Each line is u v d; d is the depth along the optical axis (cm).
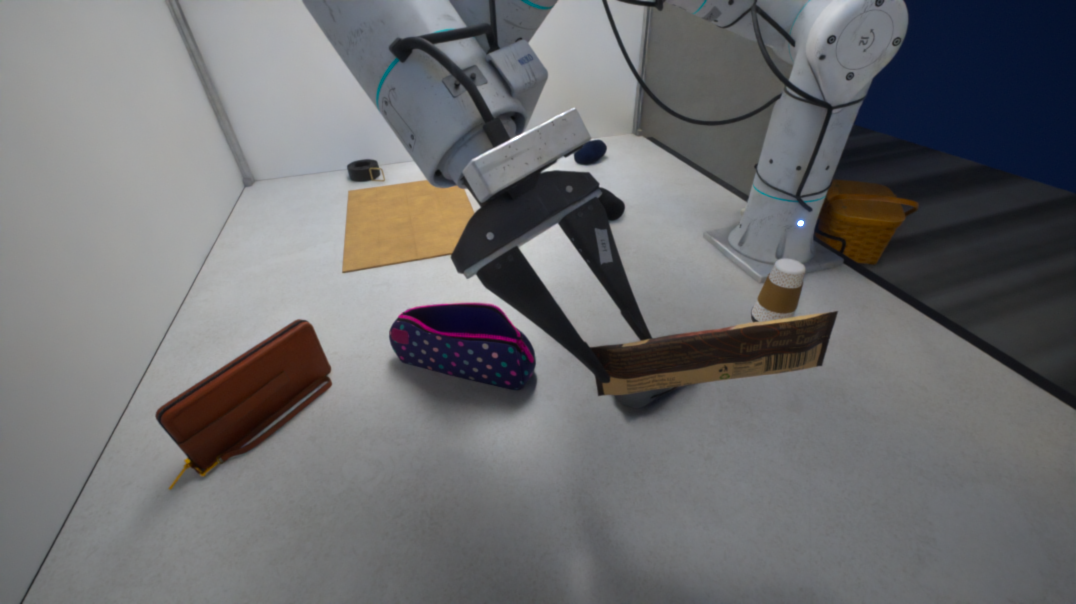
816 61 66.0
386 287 86.0
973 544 46.6
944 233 257.5
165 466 56.4
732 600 43.2
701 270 87.7
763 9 68.9
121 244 70.4
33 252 54.3
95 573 46.6
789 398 62.3
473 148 34.4
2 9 57.1
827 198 237.2
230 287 87.5
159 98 90.8
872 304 78.0
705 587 44.1
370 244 98.4
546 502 51.4
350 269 90.6
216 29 108.8
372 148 134.3
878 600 42.8
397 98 33.7
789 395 62.7
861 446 56.0
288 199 119.4
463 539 48.4
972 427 57.8
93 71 72.2
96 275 63.7
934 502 50.2
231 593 44.8
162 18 99.0
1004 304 206.0
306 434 59.7
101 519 51.2
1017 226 261.6
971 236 254.1
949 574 44.4
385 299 83.0
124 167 75.0
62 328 56.2
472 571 45.8
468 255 34.2
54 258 57.2
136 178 77.7
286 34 113.2
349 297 83.8
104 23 77.7
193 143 101.4
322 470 55.4
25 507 47.0
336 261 94.0
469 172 30.1
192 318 80.1
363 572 46.0
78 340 58.3
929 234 257.1
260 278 89.7
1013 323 195.6
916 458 54.5
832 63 65.4
